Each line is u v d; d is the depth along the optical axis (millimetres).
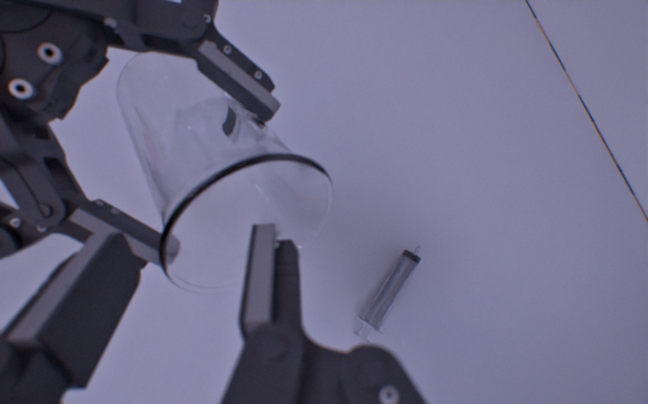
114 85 394
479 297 358
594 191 372
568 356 350
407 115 386
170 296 362
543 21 393
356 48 397
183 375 351
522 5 402
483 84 390
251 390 54
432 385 347
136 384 350
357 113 387
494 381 347
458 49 396
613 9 318
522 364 349
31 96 104
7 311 361
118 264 93
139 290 363
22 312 74
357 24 401
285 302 75
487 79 390
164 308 360
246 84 127
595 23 338
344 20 402
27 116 108
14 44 102
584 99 382
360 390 54
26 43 103
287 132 384
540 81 389
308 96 390
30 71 104
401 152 380
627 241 365
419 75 392
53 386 69
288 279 81
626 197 371
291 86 392
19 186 106
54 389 69
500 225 368
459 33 398
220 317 358
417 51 396
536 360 350
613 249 364
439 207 371
